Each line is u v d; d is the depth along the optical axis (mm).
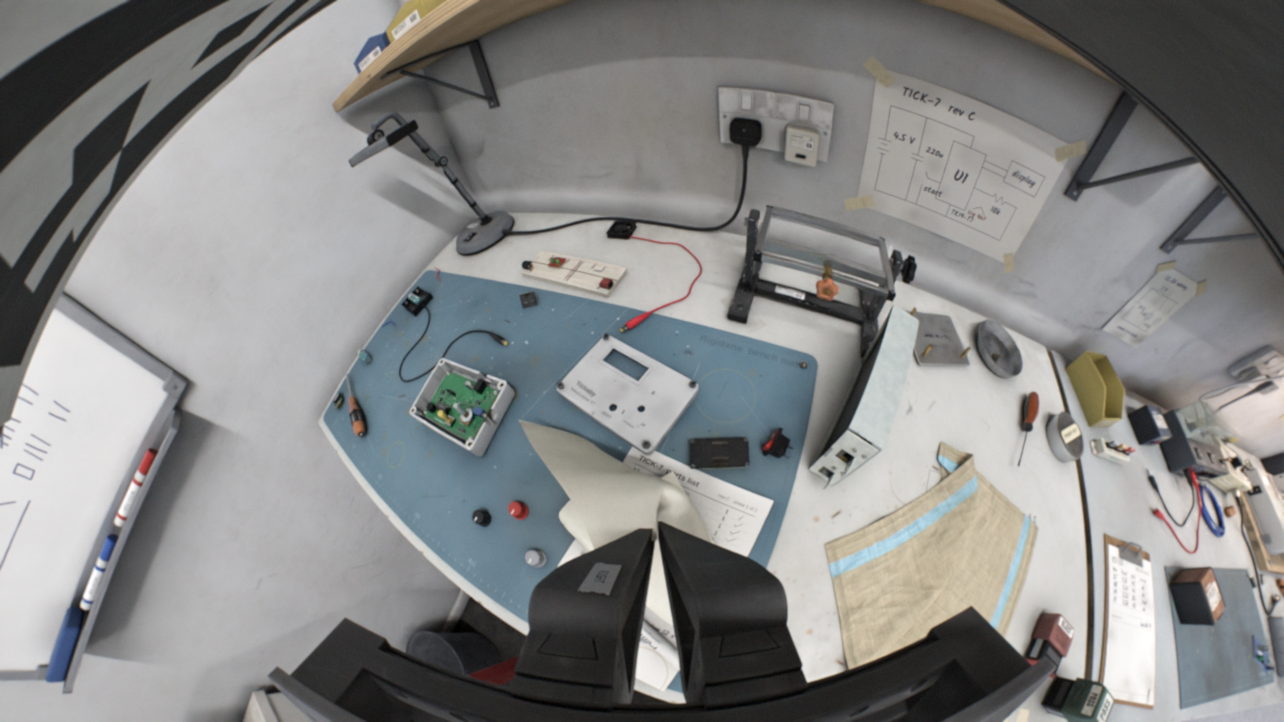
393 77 295
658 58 315
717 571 69
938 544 206
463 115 478
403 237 539
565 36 310
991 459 237
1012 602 136
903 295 395
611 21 278
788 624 212
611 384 365
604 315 437
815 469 282
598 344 398
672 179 487
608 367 378
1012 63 101
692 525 145
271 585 274
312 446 415
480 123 490
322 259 378
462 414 344
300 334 369
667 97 366
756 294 427
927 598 176
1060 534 146
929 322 353
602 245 528
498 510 308
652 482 143
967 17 98
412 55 224
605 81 368
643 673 201
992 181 215
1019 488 203
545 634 51
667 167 471
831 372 348
